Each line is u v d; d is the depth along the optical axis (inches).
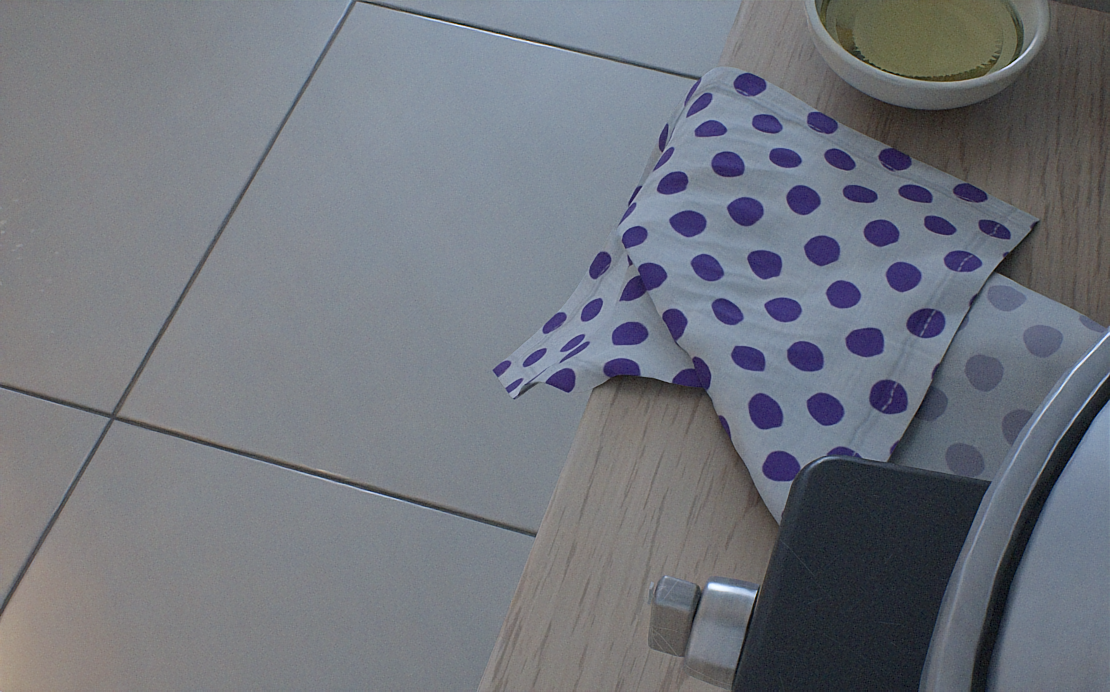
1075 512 15.95
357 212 53.93
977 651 15.60
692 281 22.46
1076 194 24.06
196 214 53.75
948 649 15.53
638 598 20.20
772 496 20.42
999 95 25.17
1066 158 24.46
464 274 52.56
